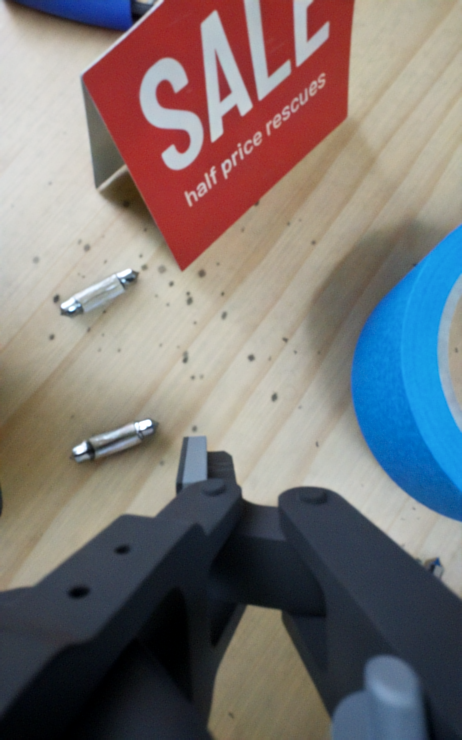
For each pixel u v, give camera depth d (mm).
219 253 180
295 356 172
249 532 80
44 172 186
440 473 120
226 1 122
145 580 51
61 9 192
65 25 198
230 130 150
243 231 182
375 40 199
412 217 184
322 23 150
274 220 183
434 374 122
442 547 160
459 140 190
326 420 168
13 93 192
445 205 185
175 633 63
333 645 61
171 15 114
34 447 165
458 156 189
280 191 185
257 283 178
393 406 131
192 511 78
